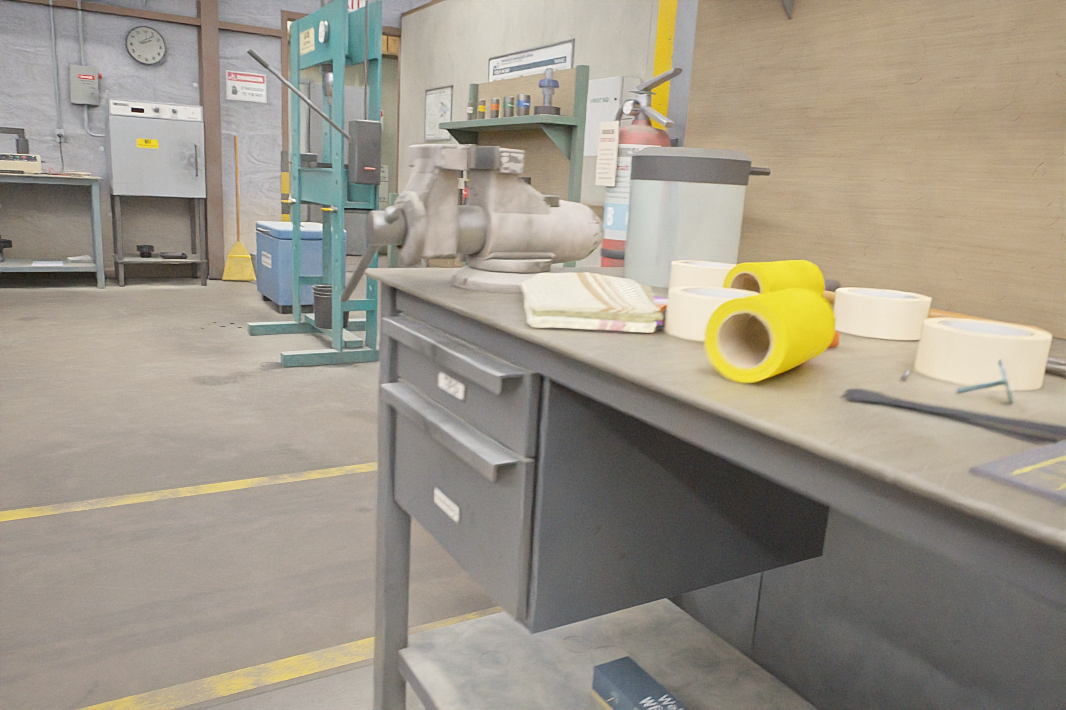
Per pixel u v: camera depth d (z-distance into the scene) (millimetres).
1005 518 430
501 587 1046
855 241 1286
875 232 1253
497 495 1040
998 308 1095
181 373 3999
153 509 2422
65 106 6647
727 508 1153
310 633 1822
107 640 1752
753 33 1445
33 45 6446
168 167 6523
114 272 7093
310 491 2625
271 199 7627
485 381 975
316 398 3697
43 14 6436
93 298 5975
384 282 1246
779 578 1522
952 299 1151
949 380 741
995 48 1077
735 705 1367
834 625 1416
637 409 770
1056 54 1012
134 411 3353
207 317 5491
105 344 4526
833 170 1314
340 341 4324
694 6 1627
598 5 5052
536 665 1448
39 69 6503
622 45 4866
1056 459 518
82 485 2569
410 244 1113
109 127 6257
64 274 6909
